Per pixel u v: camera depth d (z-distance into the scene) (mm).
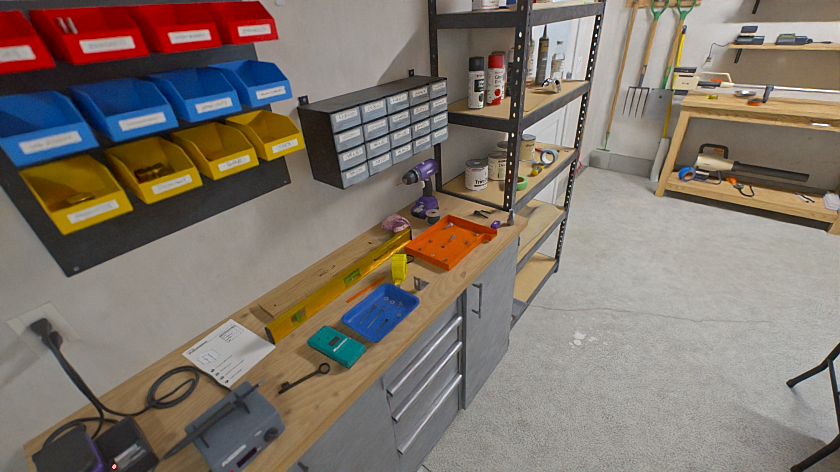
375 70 1263
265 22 763
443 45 1511
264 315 1087
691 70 2996
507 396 1804
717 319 2146
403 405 1177
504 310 1677
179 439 778
